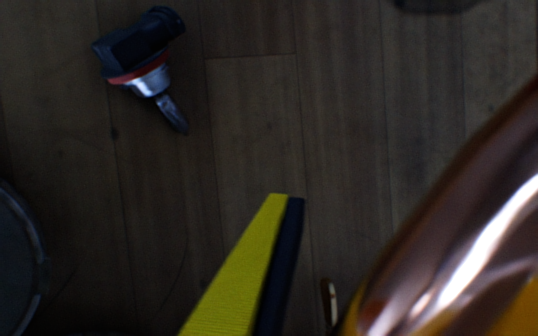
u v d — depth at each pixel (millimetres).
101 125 289
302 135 315
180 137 299
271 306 56
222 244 312
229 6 297
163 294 308
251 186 312
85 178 290
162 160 298
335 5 310
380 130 325
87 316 299
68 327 298
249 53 302
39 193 286
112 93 288
